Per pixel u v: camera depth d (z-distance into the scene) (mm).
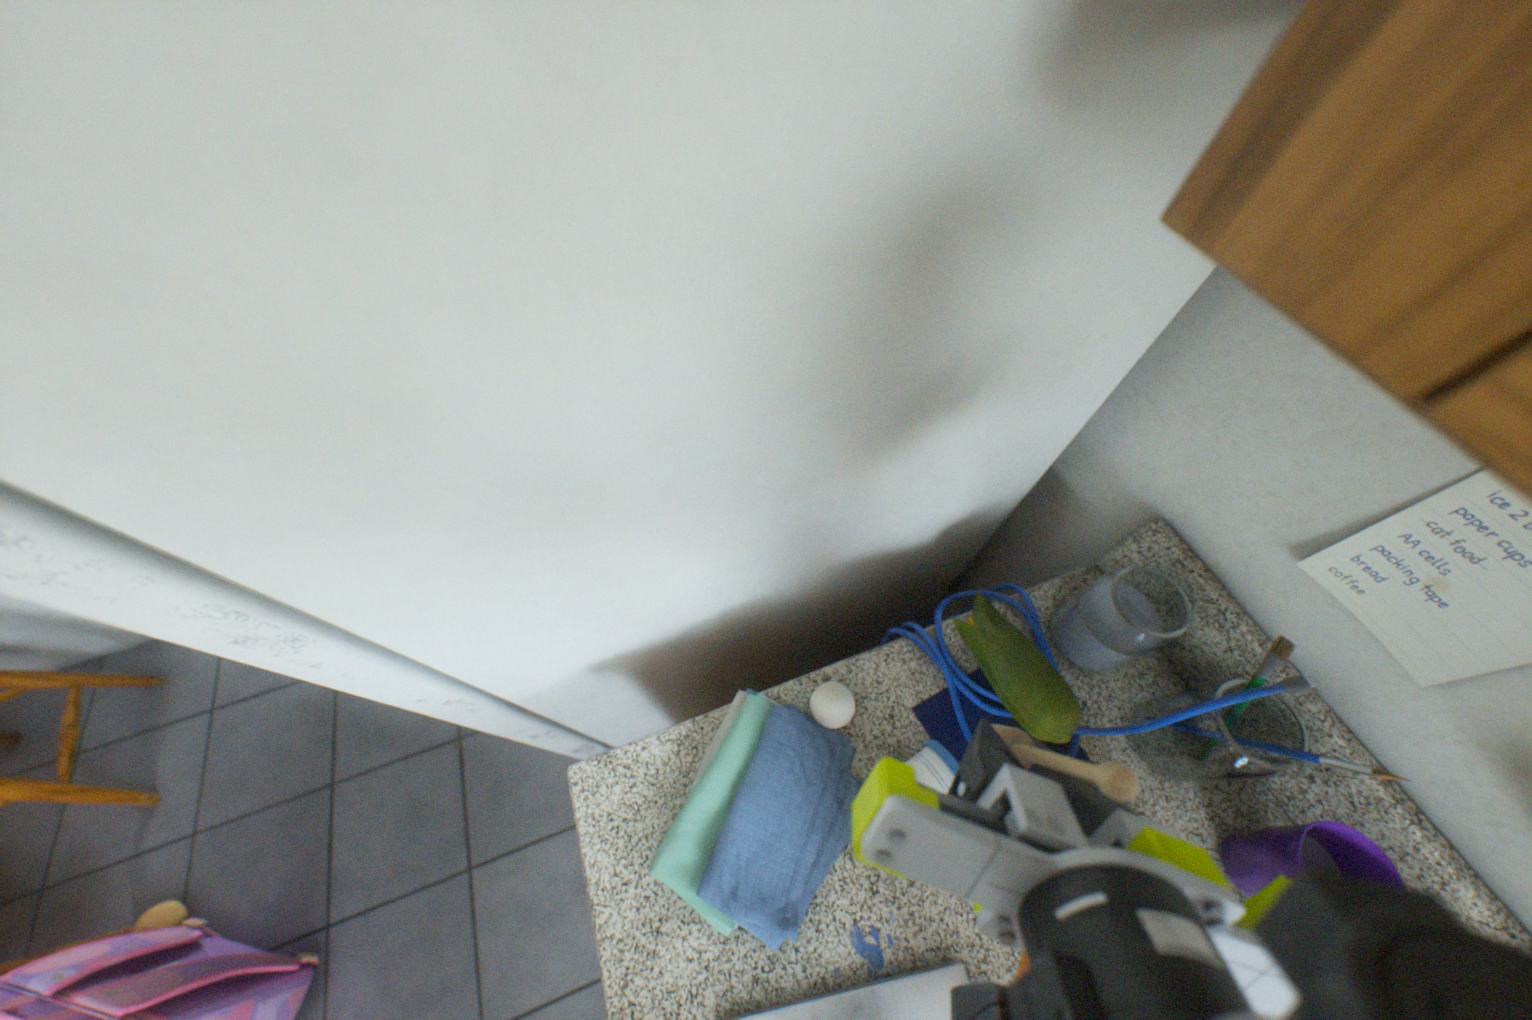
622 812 469
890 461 426
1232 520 455
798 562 538
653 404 277
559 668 545
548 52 148
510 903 1172
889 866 176
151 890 1179
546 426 263
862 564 616
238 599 294
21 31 114
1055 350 375
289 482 236
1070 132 230
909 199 229
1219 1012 127
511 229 182
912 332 303
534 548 348
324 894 1178
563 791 1286
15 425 177
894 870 177
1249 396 413
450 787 1288
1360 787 407
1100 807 208
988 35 185
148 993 837
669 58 158
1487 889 364
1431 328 93
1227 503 454
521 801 1274
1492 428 90
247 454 217
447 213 171
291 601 304
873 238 239
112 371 174
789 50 168
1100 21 195
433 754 1325
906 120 200
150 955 992
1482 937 85
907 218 237
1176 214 144
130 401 184
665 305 229
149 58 123
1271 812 474
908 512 532
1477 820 361
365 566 302
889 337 300
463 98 149
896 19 171
